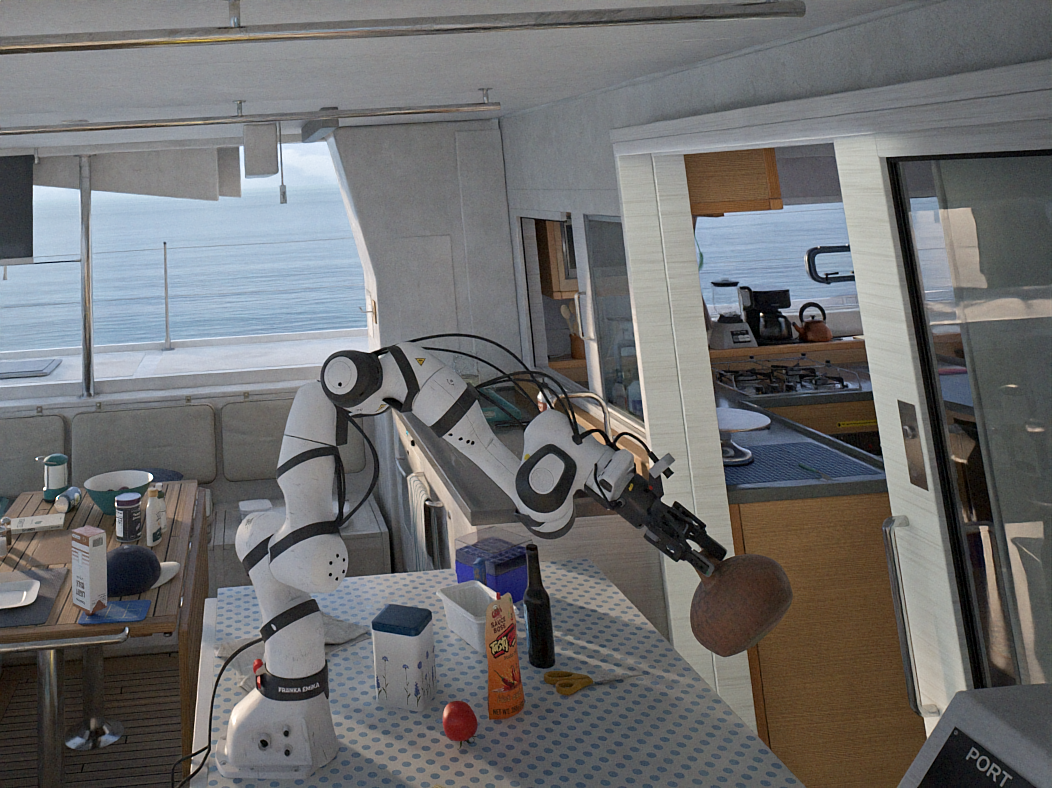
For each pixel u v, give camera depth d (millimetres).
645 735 1765
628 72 2729
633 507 1634
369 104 3350
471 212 4502
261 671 1798
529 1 1506
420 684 1897
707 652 2659
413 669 1901
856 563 2782
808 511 2802
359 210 4493
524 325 4342
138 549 2869
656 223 2872
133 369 5108
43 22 1453
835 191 5081
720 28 1932
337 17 1553
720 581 1540
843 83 1973
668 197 2865
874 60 1874
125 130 3992
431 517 3315
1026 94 1379
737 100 2397
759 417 3138
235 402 4695
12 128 2873
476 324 4408
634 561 2757
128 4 1352
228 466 4615
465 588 2272
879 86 1697
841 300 5986
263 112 3443
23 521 3427
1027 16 1507
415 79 2593
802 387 4027
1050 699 1293
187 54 1878
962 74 1500
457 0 1463
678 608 2676
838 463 3029
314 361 5046
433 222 4500
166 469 4429
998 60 1569
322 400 1914
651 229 2868
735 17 1349
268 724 1736
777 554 2775
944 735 1299
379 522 4248
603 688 1933
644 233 2865
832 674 2723
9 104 2653
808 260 5011
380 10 1511
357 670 2058
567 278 4493
